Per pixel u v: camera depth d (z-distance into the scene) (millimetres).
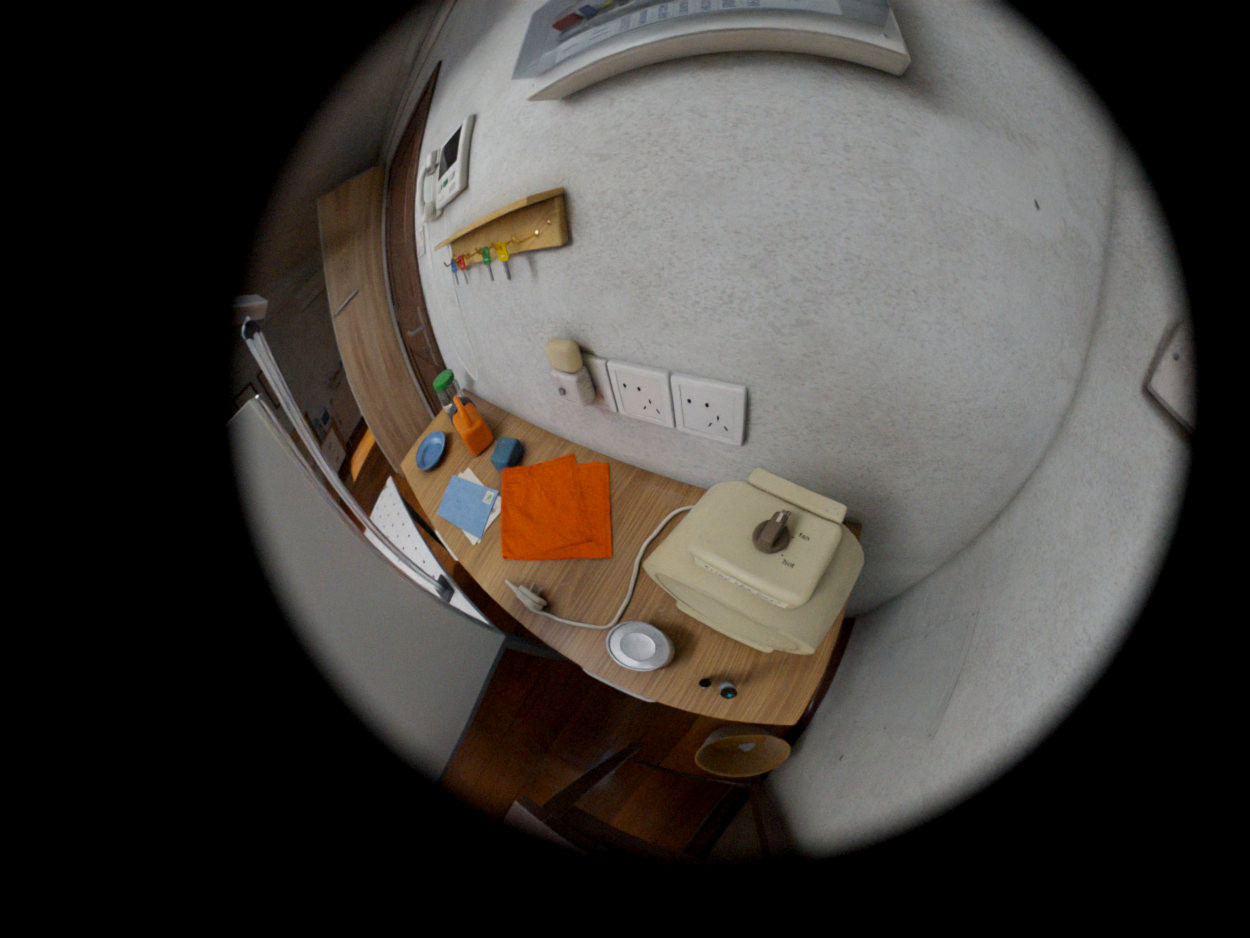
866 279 218
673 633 288
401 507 408
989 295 167
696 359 330
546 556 356
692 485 479
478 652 185
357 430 1358
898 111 107
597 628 278
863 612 705
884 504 362
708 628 295
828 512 200
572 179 241
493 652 229
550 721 288
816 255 223
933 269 185
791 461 371
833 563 193
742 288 265
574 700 473
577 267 309
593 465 503
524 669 531
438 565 336
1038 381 166
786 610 161
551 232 274
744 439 376
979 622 158
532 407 541
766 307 268
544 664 602
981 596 208
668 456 455
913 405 265
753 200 213
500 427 572
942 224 158
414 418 1344
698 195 224
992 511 289
